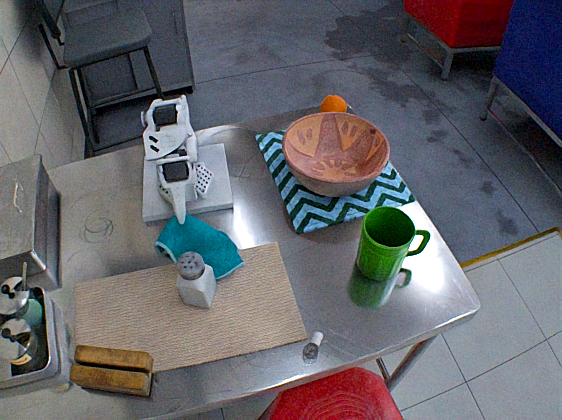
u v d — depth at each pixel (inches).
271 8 123.27
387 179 32.35
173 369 22.73
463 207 69.31
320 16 119.03
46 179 32.05
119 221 29.88
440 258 27.69
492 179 73.85
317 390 33.17
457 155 78.04
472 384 49.16
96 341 23.47
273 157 33.96
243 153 34.53
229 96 90.32
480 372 50.20
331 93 90.93
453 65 101.44
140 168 33.53
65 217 30.12
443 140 80.91
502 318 55.32
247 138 35.78
